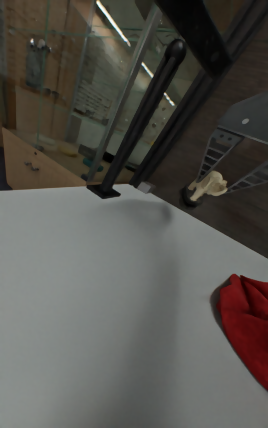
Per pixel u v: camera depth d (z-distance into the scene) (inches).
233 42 9.36
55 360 3.33
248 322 5.39
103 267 6.01
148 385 3.52
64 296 4.54
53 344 3.54
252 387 4.26
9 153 37.75
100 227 8.29
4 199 7.41
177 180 15.78
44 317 3.92
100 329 4.14
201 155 13.71
